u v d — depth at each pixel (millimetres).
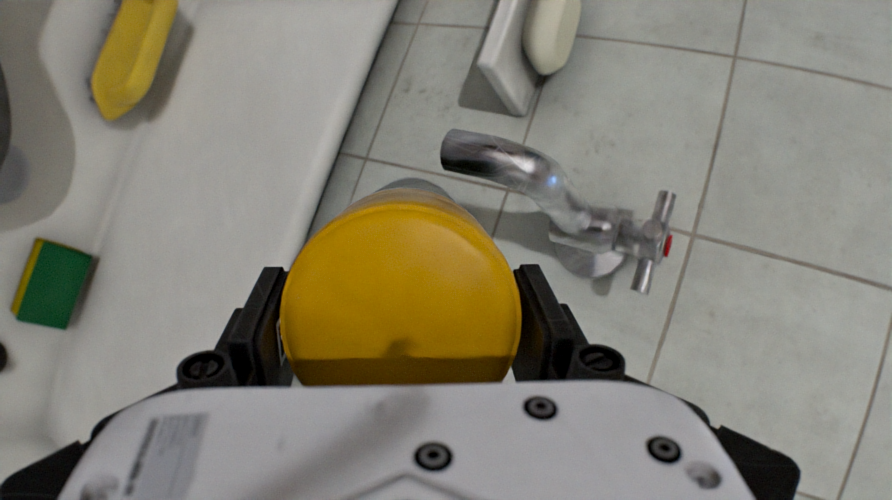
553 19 367
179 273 506
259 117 506
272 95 506
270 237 472
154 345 501
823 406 298
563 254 390
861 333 296
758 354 324
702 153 367
